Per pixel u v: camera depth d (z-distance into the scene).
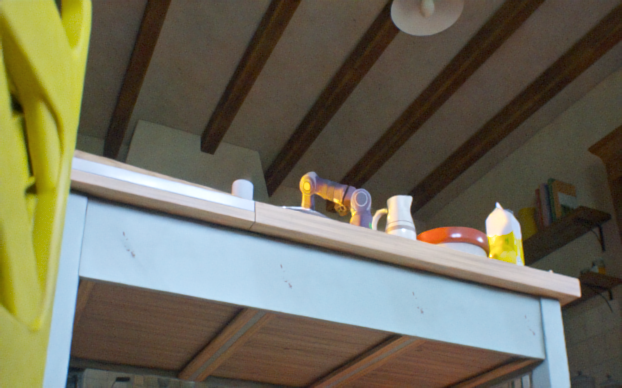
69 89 0.815
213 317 1.769
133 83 4.047
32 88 0.742
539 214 4.251
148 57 3.849
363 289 1.786
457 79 4.003
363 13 3.724
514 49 3.963
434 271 1.901
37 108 0.757
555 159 4.477
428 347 1.973
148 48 3.785
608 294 3.921
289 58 4.042
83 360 2.085
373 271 1.818
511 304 1.993
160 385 4.319
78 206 1.516
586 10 3.694
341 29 3.831
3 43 0.680
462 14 3.725
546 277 2.018
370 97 4.356
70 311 1.439
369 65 3.899
